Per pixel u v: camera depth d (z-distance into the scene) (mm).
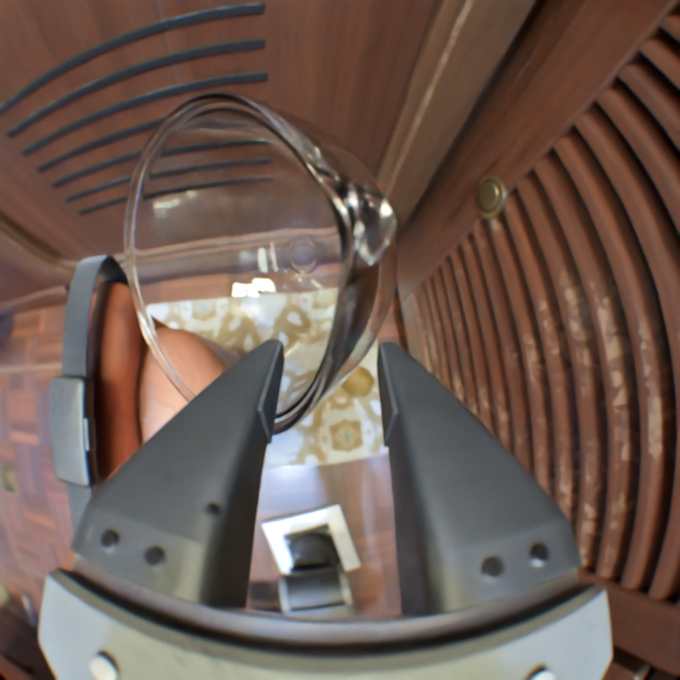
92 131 143
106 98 121
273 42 125
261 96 172
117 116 142
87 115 125
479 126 194
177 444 56
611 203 92
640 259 83
